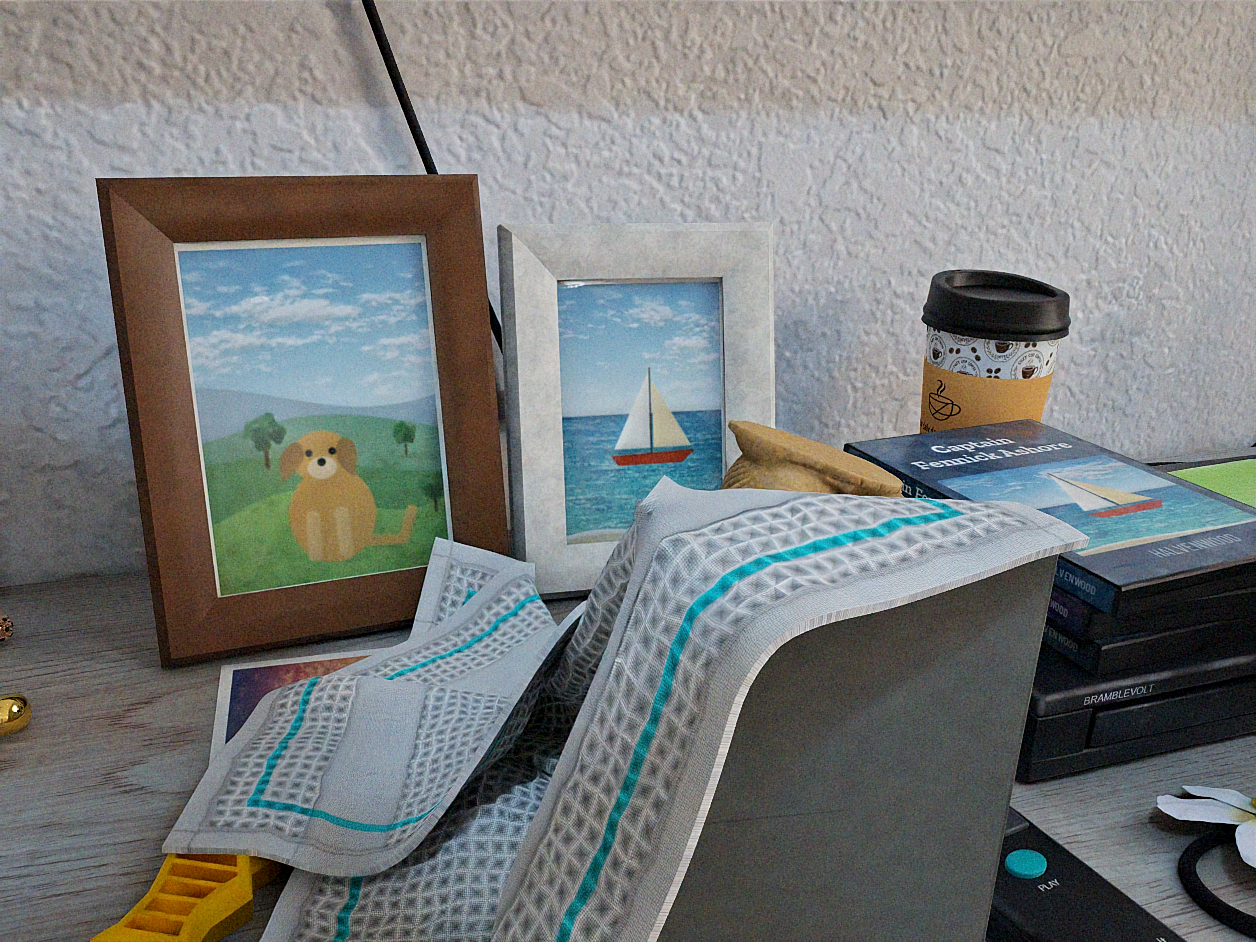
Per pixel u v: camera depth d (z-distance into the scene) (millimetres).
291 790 404
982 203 741
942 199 729
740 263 595
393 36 581
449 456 562
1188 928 381
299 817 394
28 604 578
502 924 274
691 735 245
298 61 570
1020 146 735
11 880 386
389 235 539
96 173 557
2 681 507
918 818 315
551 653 370
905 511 288
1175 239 808
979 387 653
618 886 251
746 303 597
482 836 386
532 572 575
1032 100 725
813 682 291
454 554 563
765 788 301
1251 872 409
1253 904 393
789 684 290
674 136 652
